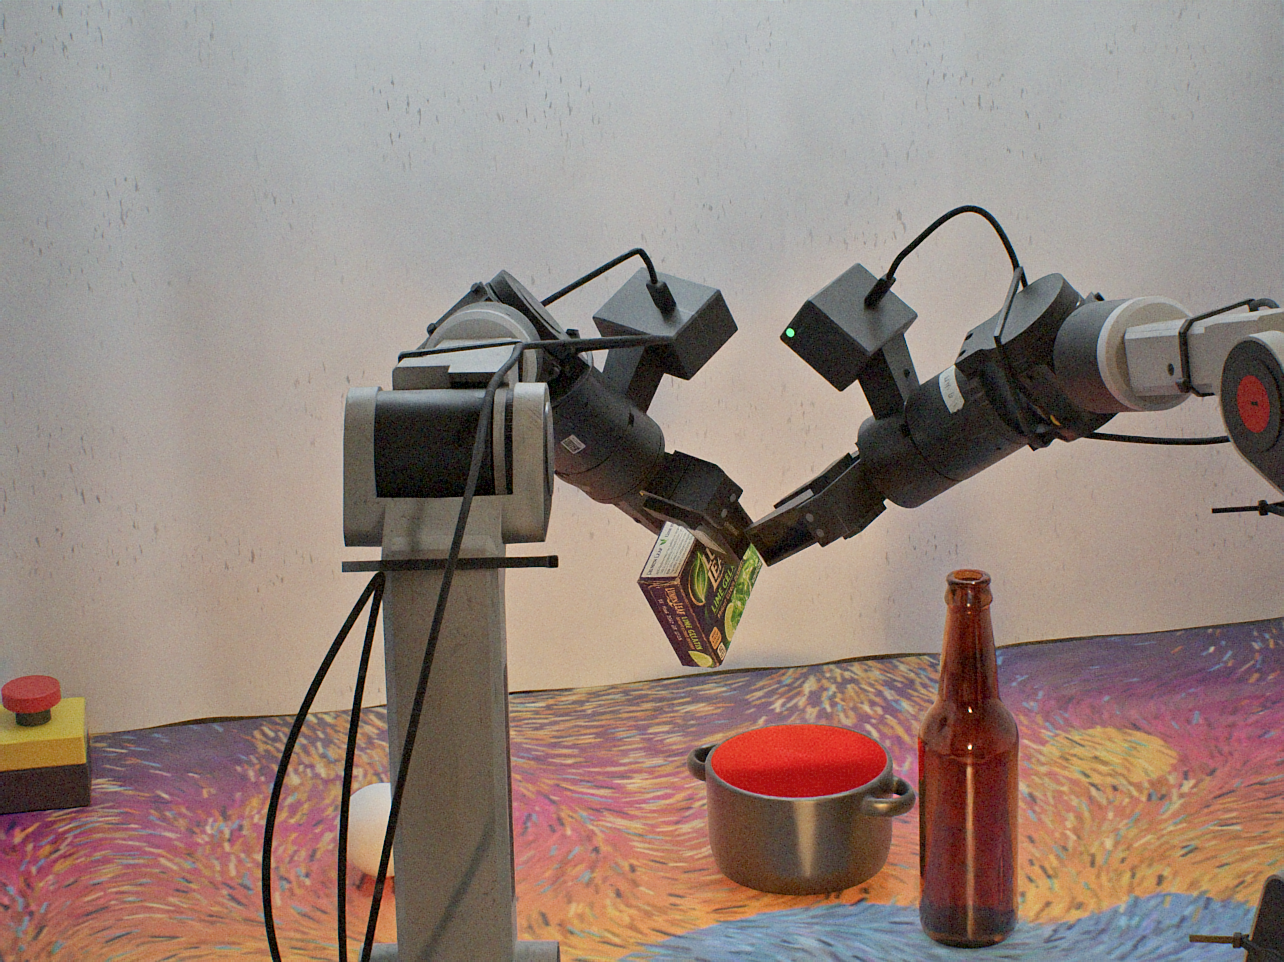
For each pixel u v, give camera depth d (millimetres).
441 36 2072
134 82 2051
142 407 2124
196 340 2115
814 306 1640
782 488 2214
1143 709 2162
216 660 2196
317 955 1859
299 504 2158
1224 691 2187
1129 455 2248
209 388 2126
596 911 1900
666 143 2120
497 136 2099
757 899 1908
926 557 2250
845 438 2214
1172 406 1529
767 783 2000
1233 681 2203
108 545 2147
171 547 2162
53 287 2081
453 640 1338
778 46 2107
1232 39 2156
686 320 1692
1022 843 1968
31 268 2076
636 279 1739
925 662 2258
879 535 2244
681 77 2107
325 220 2096
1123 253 2197
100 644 2169
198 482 2150
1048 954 1826
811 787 2004
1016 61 2140
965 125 2143
